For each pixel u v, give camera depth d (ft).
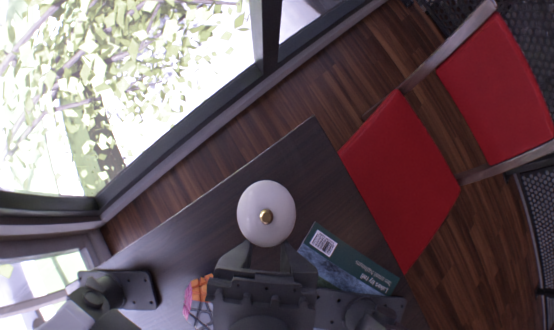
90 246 3.048
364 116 3.852
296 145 1.428
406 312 1.171
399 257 2.029
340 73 4.177
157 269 1.231
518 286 3.014
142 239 1.270
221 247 1.282
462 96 1.811
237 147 3.851
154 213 3.563
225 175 3.746
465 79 1.710
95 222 3.094
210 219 1.319
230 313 0.466
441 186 2.189
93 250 3.065
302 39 3.799
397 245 2.055
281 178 1.382
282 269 0.692
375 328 0.764
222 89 3.583
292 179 1.382
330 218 1.332
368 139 2.306
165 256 1.254
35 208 1.749
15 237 1.516
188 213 1.322
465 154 3.863
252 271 0.535
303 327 0.465
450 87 1.897
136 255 1.243
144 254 1.248
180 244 1.277
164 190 3.659
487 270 3.248
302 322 0.466
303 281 0.548
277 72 3.871
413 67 4.257
